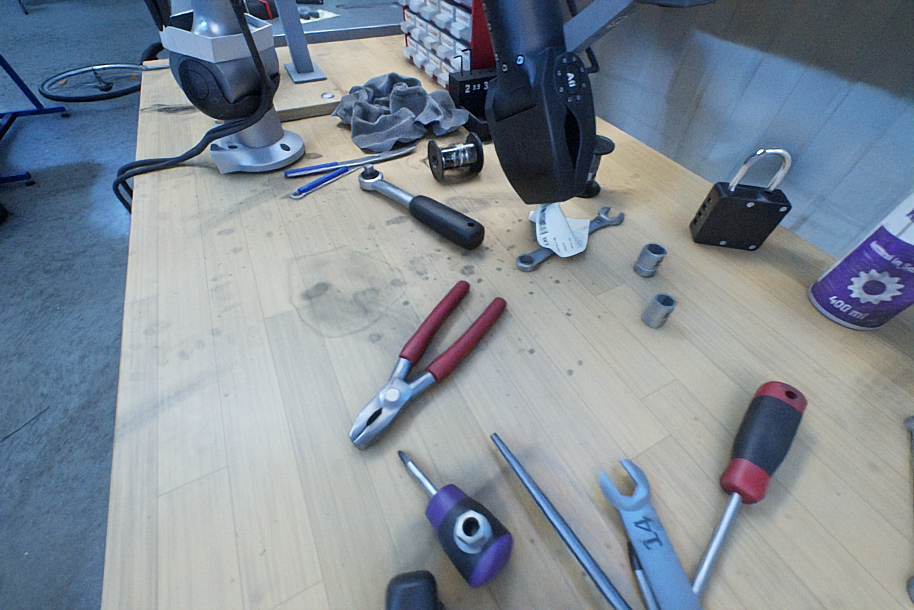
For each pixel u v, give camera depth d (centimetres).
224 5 37.0
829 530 23.5
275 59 45.5
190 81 38.7
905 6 40.1
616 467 25.6
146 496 23.4
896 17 40.9
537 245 40.7
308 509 23.3
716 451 26.5
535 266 38.5
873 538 23.3
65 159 205.4
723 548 22.7
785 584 21.6
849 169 48.7
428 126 58.8
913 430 27.6
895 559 22.6
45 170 197.6
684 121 65.5
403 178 48.6
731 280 38.1
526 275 37.6
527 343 32.1
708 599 21.0
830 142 49.3
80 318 135.5
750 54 53.6
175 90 64.6
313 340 31.6
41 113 232.9
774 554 22.5
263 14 90.5
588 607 20.6
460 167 50.8
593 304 35.3
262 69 38.4
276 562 21.5
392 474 24.8
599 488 24.7
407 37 76.1
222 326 32.2
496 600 20.7
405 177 48.8
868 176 47.2
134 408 27.1
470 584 19.4
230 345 31.0
